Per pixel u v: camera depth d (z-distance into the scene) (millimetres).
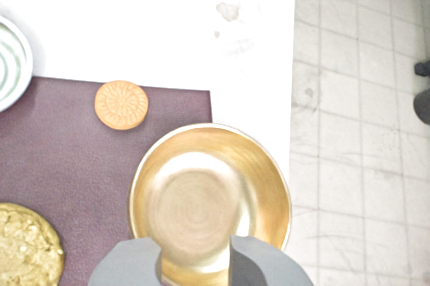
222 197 318
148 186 297
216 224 309
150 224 290
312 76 1482
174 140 294
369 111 1521
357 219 1351
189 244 297
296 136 1374
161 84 336
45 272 253
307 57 1503
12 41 290
